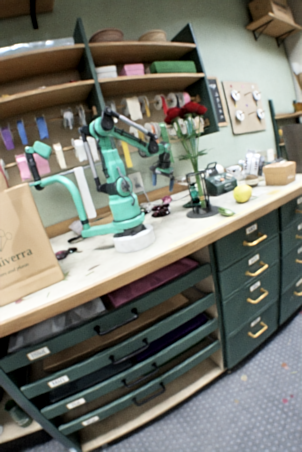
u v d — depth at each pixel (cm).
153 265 61.2
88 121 114.5
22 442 81.6
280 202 83.2
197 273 75.6
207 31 136.7
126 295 72.6
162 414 90.1
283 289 103.0
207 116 127.9
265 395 83.5
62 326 63.1
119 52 99.9
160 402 88.6
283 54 178.8
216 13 137.1
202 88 121.2
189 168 149.4
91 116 113.3
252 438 66.9
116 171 66.4
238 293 84.9
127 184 66.4
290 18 139.6
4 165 91.2
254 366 101.1
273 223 88.2
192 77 114.1
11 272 54.2
